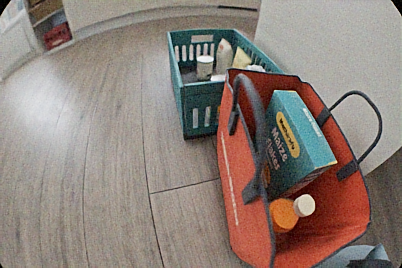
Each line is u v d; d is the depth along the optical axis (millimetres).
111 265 329
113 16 1347
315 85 473
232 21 1571
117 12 1326
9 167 448
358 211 183
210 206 456
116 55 1006
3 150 499
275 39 597
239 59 607
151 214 434
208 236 405
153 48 1042
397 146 199
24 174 447
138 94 732
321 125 304
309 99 339
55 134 585
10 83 1054
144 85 773
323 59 399
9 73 1359
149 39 1161
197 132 564
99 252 346
